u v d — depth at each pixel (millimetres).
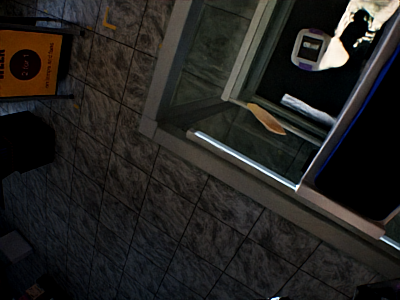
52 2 1584
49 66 1489
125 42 1414
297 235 1291
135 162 1643
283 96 658
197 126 1368
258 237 1400
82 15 1498
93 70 1583
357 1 455
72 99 1749
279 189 282
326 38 368
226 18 1133
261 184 283
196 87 1305
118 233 1950
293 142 1168
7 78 1339
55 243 2525
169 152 1499
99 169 1825
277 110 664
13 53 1290
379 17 502
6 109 2236
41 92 1543
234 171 289
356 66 558
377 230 209
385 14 444
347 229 261
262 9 421
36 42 1351
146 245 1841
